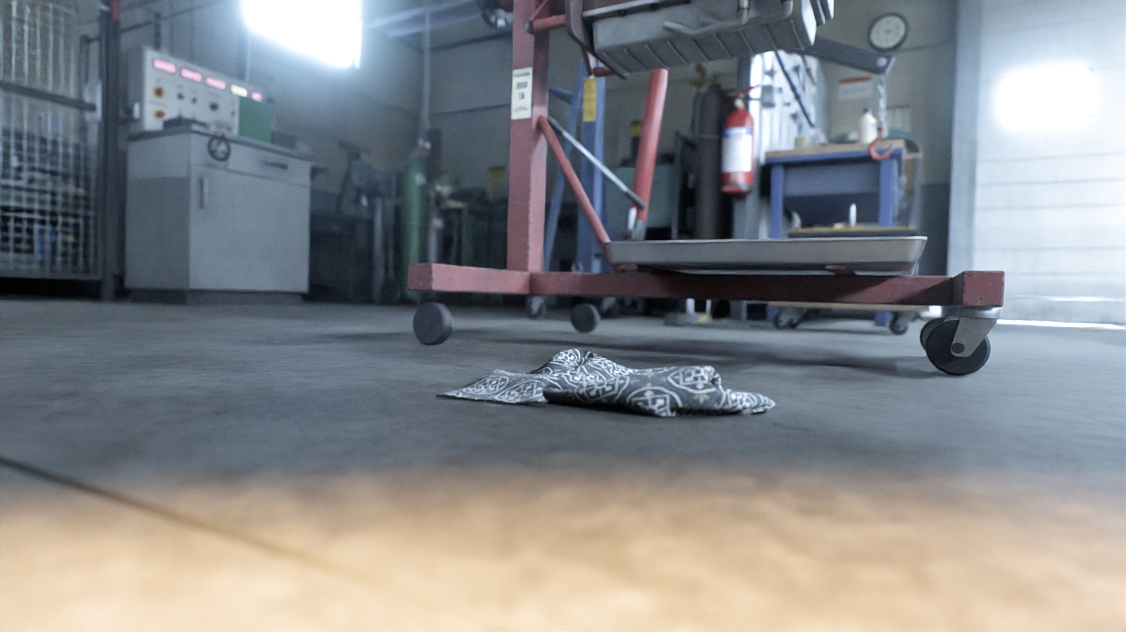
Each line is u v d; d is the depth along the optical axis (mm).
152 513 275
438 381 703
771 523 279
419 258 4945
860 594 213
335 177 7422
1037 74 5335
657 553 242
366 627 183
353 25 7713
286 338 1260
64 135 5024
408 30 7585
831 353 1287
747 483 340
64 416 460
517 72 1455
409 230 4909
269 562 224
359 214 7652
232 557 227
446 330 1178
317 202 7208
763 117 3441
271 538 246
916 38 5857
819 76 5336
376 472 340
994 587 221
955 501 319
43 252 4390
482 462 367
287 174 3729
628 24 1262
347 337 1336
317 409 516
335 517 271
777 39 1215
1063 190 5216
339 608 193
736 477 351
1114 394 763
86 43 5063
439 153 5403
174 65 3558
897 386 779
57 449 368
